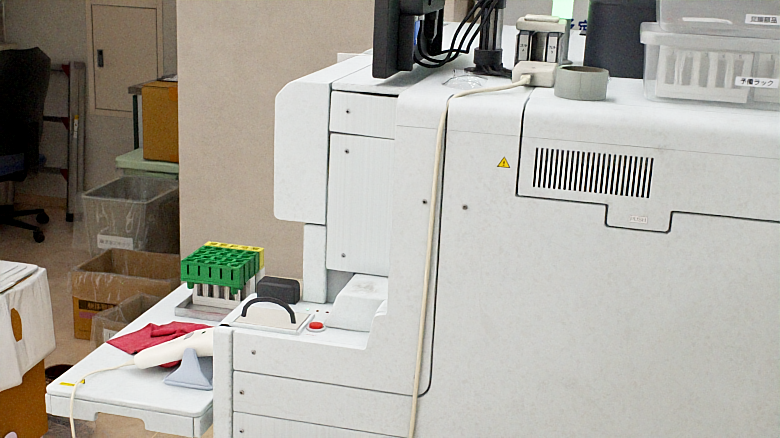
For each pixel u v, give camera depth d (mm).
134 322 1825
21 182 5465
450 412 1397
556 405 1357
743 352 1278
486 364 1365
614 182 1259
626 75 1568
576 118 1251
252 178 3414
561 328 1327
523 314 1334
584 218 1280
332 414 1442
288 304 1559
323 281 1556
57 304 4078
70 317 3951
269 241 3462
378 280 1515
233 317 1497
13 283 2627
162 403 1521
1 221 4884
